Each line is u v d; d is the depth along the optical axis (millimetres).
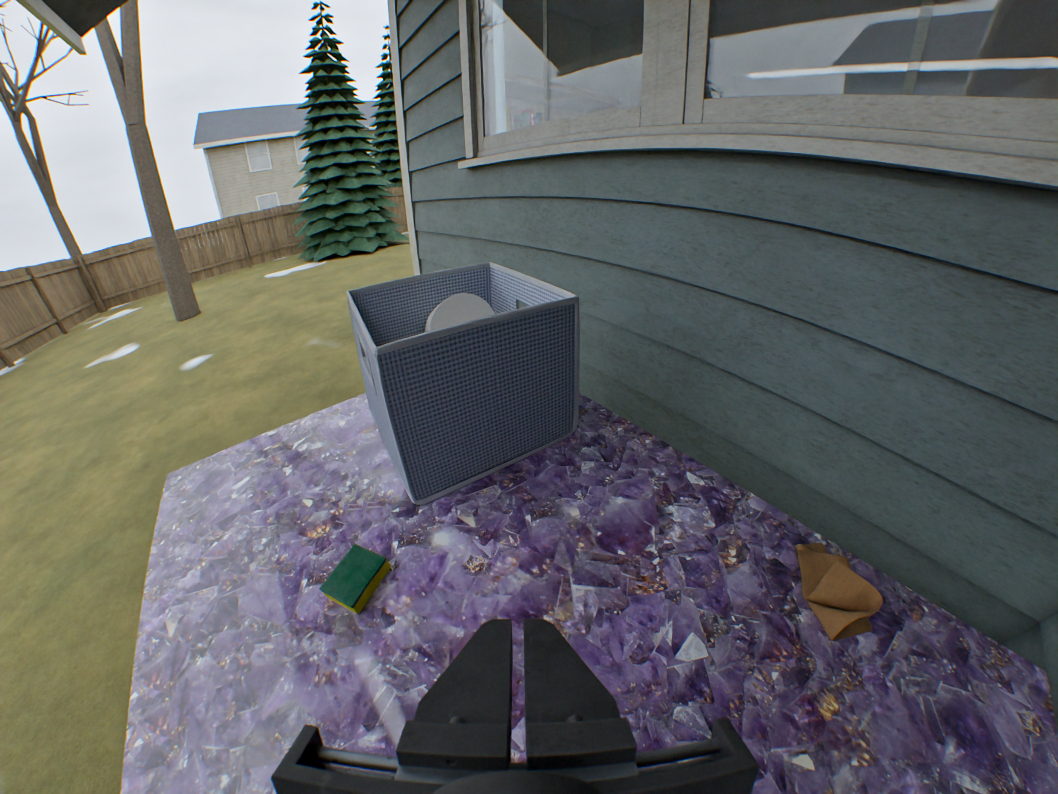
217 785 192
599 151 728
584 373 1112
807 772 207
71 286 5669
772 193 497
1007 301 286
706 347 729
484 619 373
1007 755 166
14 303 3899
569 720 93
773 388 629
